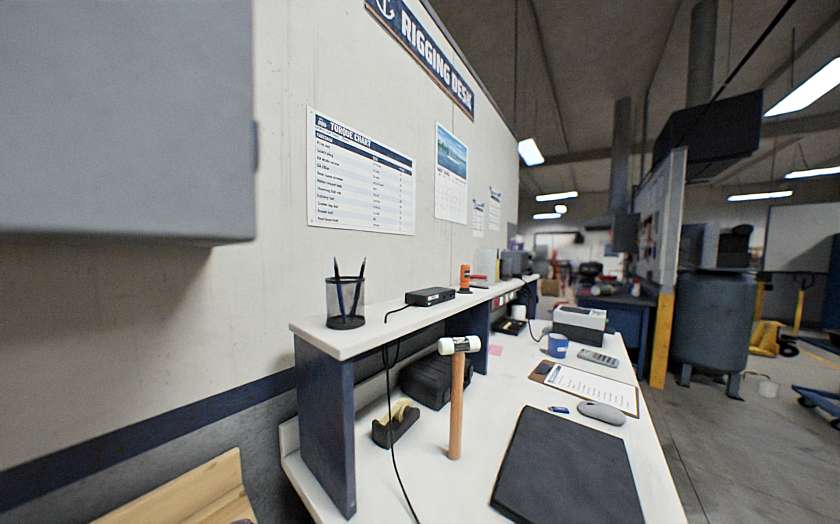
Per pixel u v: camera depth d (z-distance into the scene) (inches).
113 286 12.81
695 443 59.47
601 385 30.90
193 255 15.58
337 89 23.48
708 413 70.91
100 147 5.64
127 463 13.46
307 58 20.82
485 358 34.09
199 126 7.14
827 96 139.23
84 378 12.11
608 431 22.83
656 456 19.72
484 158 54.62
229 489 16.59
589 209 426.87
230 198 7.93
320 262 23.31
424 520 15.10
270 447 20.20
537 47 121.72
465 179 46.97
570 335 47.37
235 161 7.97
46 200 5.08
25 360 10.67
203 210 7.37
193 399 15.90
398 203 31.71
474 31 120.15
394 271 32.04
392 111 29.91
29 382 10.77
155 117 6.37
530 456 19.08
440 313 22.04
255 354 19.00
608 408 24.36
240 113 7.97
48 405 11.22
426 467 19.16
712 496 45.81
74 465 11.91
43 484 11.15
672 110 169.50
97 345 12.44
